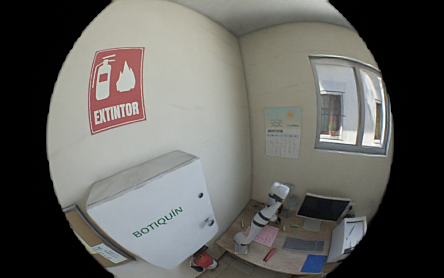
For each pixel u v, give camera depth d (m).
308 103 0.549
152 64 0.271
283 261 0.300
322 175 0.559
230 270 0.576
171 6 0.199
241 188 0.900
